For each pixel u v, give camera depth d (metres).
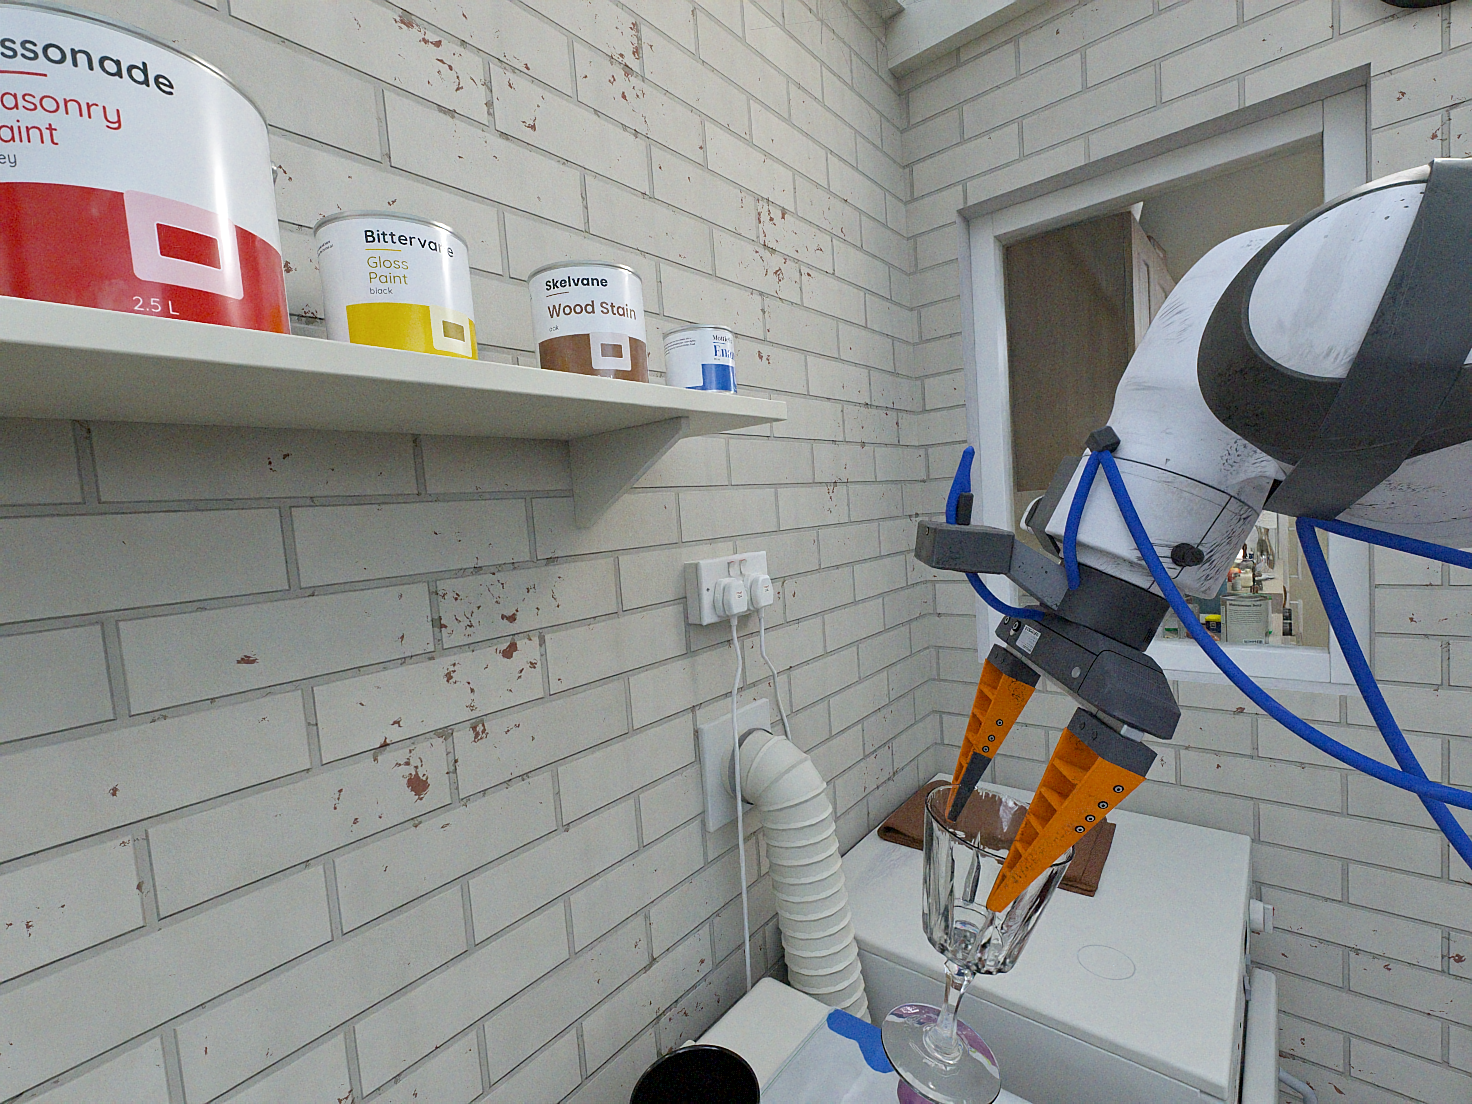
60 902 0.436
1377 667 1.025
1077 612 0.348
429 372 0.418
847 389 1.230
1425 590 0.983
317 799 0.552
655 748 0.846
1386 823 1.037
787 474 1.078
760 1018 0.800
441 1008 0.630
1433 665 0.986
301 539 0.545
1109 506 0.333
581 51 0.770
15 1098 0.419
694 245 0.914
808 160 1.138
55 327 0.291
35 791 0.428
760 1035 0.774
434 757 0.628
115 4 0.462
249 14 0.522
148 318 0.315
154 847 0.472
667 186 0.876
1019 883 0.333
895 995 0.909
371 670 0.585
